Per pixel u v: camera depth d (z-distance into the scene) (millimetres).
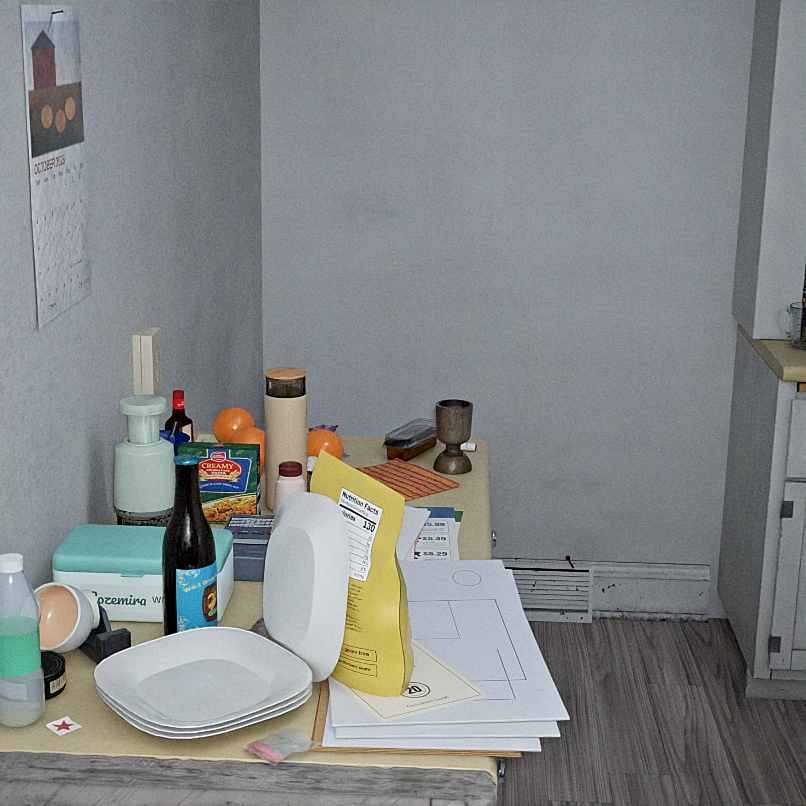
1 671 1672
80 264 2172
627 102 3923
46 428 2035
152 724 1642
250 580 2135
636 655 4041
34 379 1972
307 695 1733
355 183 4016
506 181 3994
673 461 4181
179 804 1654
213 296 3330
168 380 2856
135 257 2545
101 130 2287
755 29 3825
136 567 1963
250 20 3753
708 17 3855
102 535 2045
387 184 4012
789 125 3597
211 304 3307
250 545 2174
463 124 3960
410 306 4099
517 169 3984
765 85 3671
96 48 2243
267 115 3979
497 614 1994
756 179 3752
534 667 1831
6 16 1810
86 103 2194
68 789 1656
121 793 1654
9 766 1643
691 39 3872
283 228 4059
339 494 1803
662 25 3866
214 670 1804
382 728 1675
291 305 4115
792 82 3569
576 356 4114
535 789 3335
